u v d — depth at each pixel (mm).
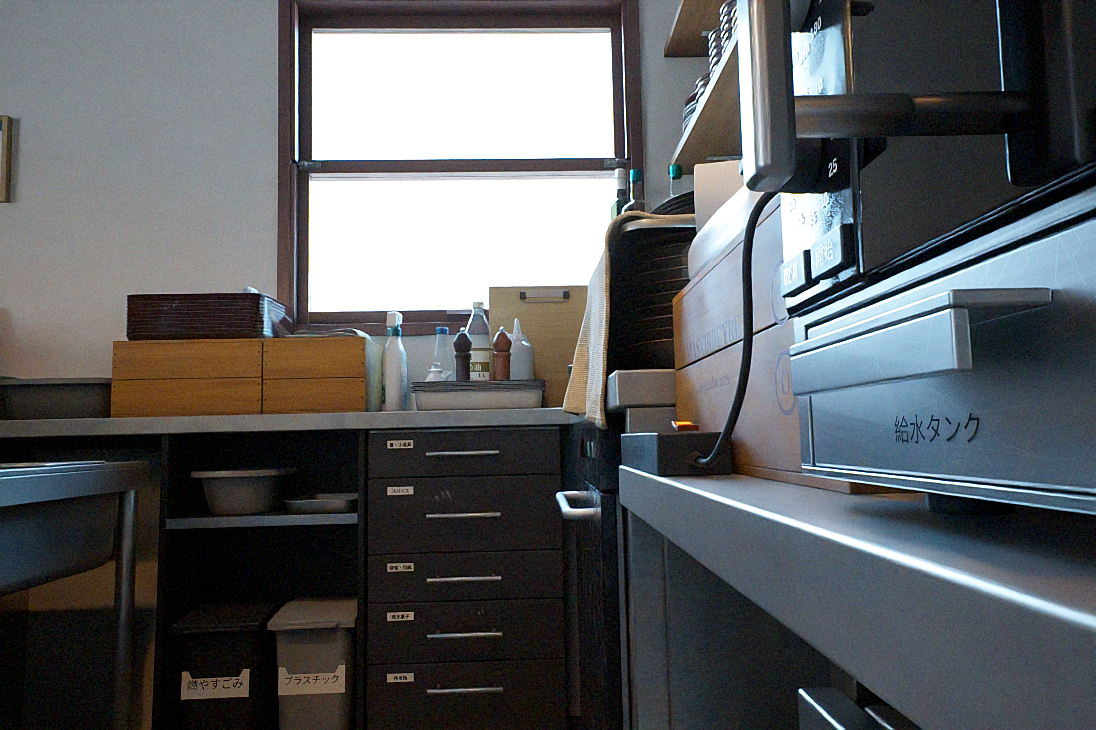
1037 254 166
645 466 598
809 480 406
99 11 2111
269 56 2114
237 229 2066
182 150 2082
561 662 1717
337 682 1723
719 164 732
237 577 1966
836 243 255
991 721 147
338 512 1752
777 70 206
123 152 2077
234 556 1970
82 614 1962
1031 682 135
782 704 737
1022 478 173
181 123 2089
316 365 1761
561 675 1714
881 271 238
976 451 190
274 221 2072
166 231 2060
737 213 591
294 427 1725
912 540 204
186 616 1771
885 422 238
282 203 2065
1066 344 158
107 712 1942
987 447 185
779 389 452
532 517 1745
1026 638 136
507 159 2130
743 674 738
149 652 1958
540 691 1710
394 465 1747
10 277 2036
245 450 1996
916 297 217
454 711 1700
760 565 292
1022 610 137
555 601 1729
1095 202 150
